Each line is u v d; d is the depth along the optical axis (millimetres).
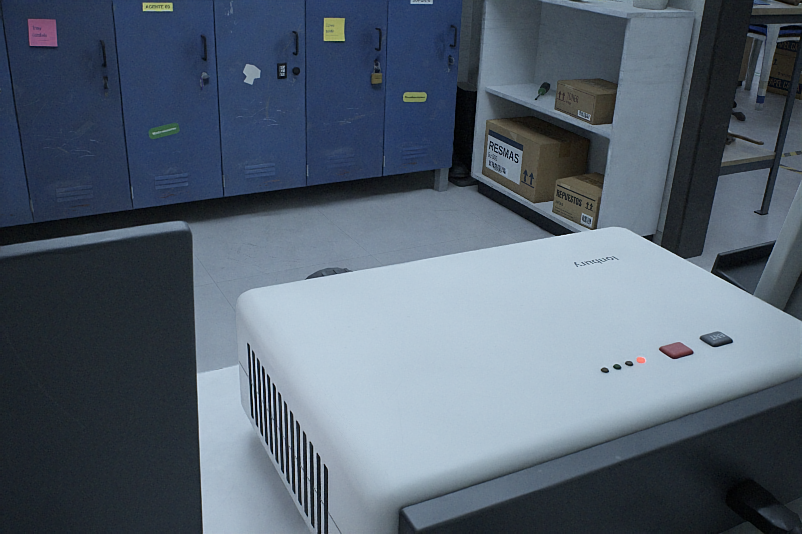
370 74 2801
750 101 5054
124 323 176
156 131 2518
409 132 2972
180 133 2560
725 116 2474
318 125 2783
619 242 552
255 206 2949
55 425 183
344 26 2684
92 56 2339
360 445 336
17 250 157
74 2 2257
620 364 403
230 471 467
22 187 2388
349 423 349
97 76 2368
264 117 2676
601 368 397
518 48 3005
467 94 3363
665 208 2640
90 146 2439
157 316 179
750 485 395
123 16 2336
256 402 450
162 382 191
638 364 403
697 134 2453
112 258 166
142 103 2464
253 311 444
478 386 379
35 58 2265
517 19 2952
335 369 388
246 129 2662
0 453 180
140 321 178
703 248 2749
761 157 2952
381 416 354
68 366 175
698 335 433
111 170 2499
